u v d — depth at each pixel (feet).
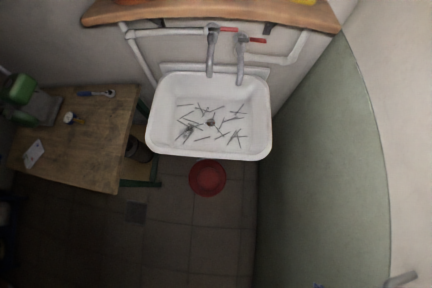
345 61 1.246
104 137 2.225
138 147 3.146
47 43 1.567
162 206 4.094
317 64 1.734
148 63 2.076
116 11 0.758
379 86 0.894
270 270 2.505
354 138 1.152
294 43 1.564
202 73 2.077
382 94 0.872
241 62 1.443
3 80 1.521
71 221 3.876
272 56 1.758
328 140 1.519
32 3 1.019
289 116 2.580
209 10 0.756
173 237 3.843
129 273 3.495
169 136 2.251
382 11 0.768
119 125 2.282
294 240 1.927
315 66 1.782
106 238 3.777
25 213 3.851
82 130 2.265
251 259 3.649
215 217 4.009
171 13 0.779
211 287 3.423
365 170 1.004
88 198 4.114
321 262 1.292
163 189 4.235
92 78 2.403
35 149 2.117
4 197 3.196
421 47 0.555
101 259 3.579
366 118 1.027
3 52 1.555
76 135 2.240
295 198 2.112
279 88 2.413
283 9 0.739
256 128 2.117
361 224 0.949
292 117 2.460
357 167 1.091
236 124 2.305
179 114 2.361
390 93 0.806
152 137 1.867
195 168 3.889
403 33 0.651
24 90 1.575
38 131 2.273
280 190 2.694
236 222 3.962
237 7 0.735
